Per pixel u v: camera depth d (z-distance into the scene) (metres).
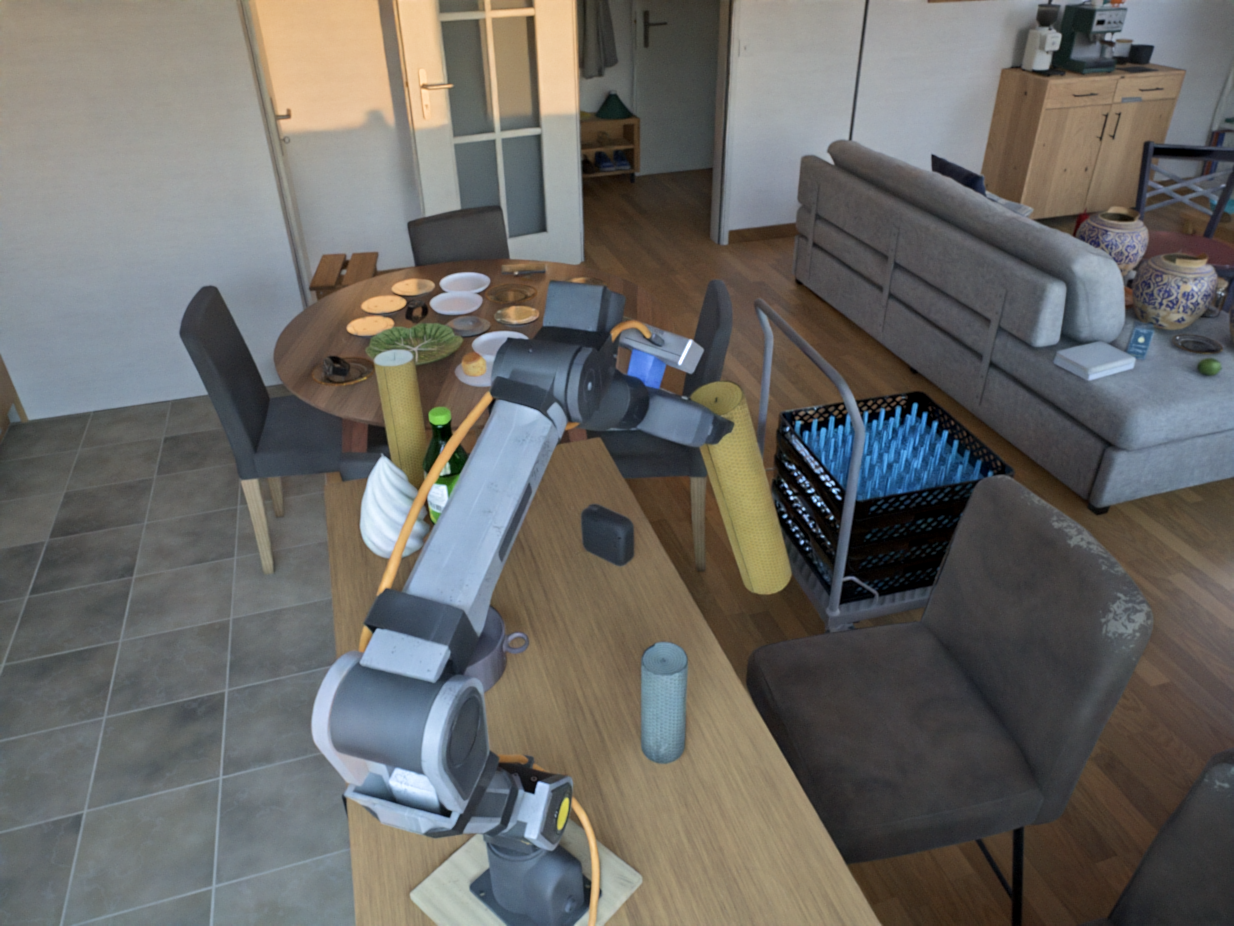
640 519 1.358
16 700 2.460
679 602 1.201
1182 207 6.092
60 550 3.011
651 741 0.967
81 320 3.608
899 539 2.460
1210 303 3.347
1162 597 2.794
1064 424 3.186
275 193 3.592
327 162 4.569
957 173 3.978
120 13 3.135
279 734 2.359
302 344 2.582
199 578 2.888
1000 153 5.628
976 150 5.737
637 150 6.485
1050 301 3.175
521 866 0.785
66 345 3.639
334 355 2.521
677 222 5.866
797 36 4.995
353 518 1.363
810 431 2.817
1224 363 3.190
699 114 6.699
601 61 6.226
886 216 4.005
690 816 0.927
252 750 2.315
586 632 1.154
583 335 0.716
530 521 1.355
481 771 0.570
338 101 4.441
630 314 2.751
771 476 3.368
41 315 3.553
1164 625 2.689
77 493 3.292
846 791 1.388
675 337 0.799
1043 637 1.403
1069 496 3.252
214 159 3.461
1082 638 1.315
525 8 4.415
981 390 3.579
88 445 3.572
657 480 3.349
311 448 2.682
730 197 5.368
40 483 3.348
